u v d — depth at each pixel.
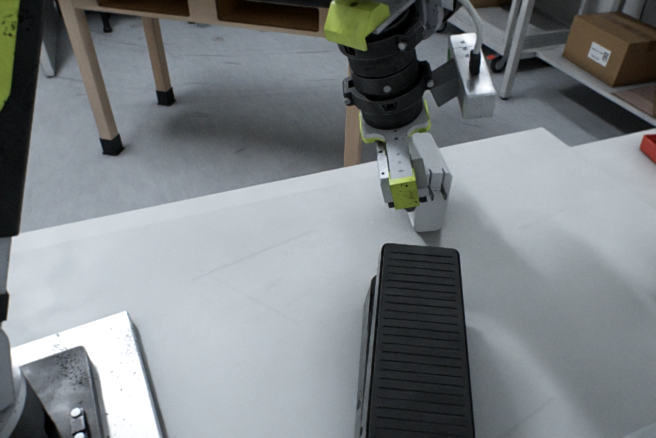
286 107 2.628
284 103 2.660
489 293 0.476
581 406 0.390
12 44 0.197
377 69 0.413
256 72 2.940
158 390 0.394
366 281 0.485
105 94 2.121
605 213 0.570
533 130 0.707
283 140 2.383
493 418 0.382
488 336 0.439
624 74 2.276
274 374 0.407
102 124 2.171
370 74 0.418
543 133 0.701
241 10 1.852
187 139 2.374
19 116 0.212
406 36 0.386
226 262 0.501
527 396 0.396
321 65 3.031
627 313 0.461
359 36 0.381
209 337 0.432
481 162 0.644
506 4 3.304
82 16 1.915
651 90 2.283
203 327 0.440
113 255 0.505
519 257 0.514
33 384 0.363
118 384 0.381
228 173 2.173
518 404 0.391
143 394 0.375
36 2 0.198
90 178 2.127
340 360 0.418
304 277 0.487
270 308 0.458
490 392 0.398
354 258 0.508
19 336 0.430
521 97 2.764
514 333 0.442
